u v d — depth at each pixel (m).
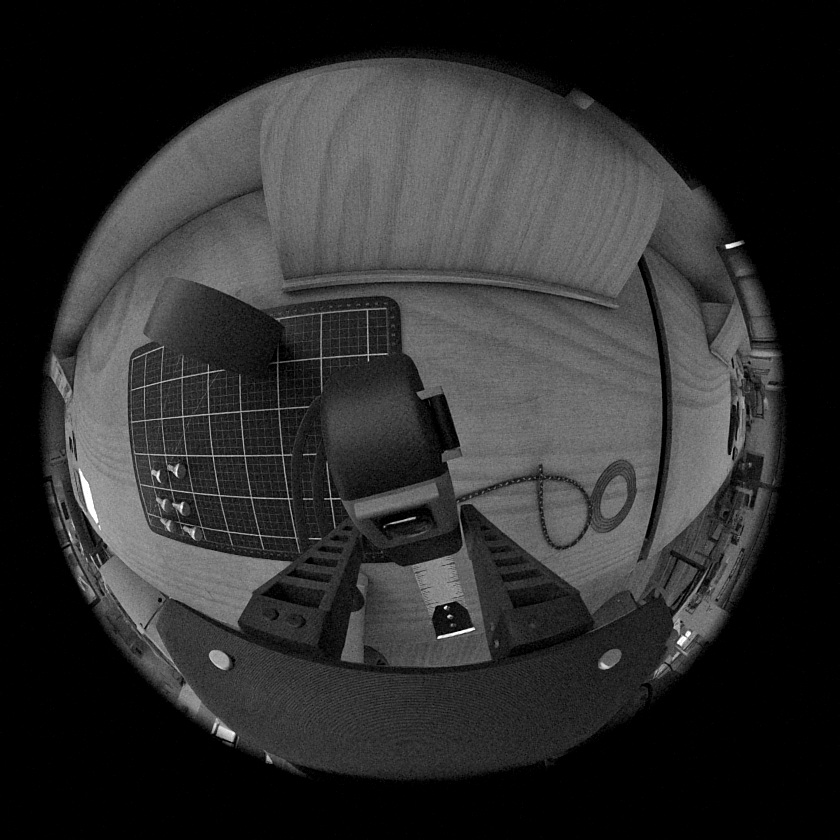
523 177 0.168
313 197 0.182
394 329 0.292
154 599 0.744
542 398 0.317
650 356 0.339
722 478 0.447
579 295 0.299
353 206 0.201
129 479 0.258
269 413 0.283
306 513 0.293
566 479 0.322
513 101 0.060
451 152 0.149
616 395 0.331
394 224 0.226
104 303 0.202
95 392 0.227
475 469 0.313
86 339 0.184
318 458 0.133
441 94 0.071
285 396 0.284
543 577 0.063
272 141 0.100
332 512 0.296
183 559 0.278
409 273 0.279
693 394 0.365
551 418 0.320
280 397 0.283
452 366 0.304
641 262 0.351
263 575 0.294
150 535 0.267
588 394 0.325
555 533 0.332
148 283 0.242
